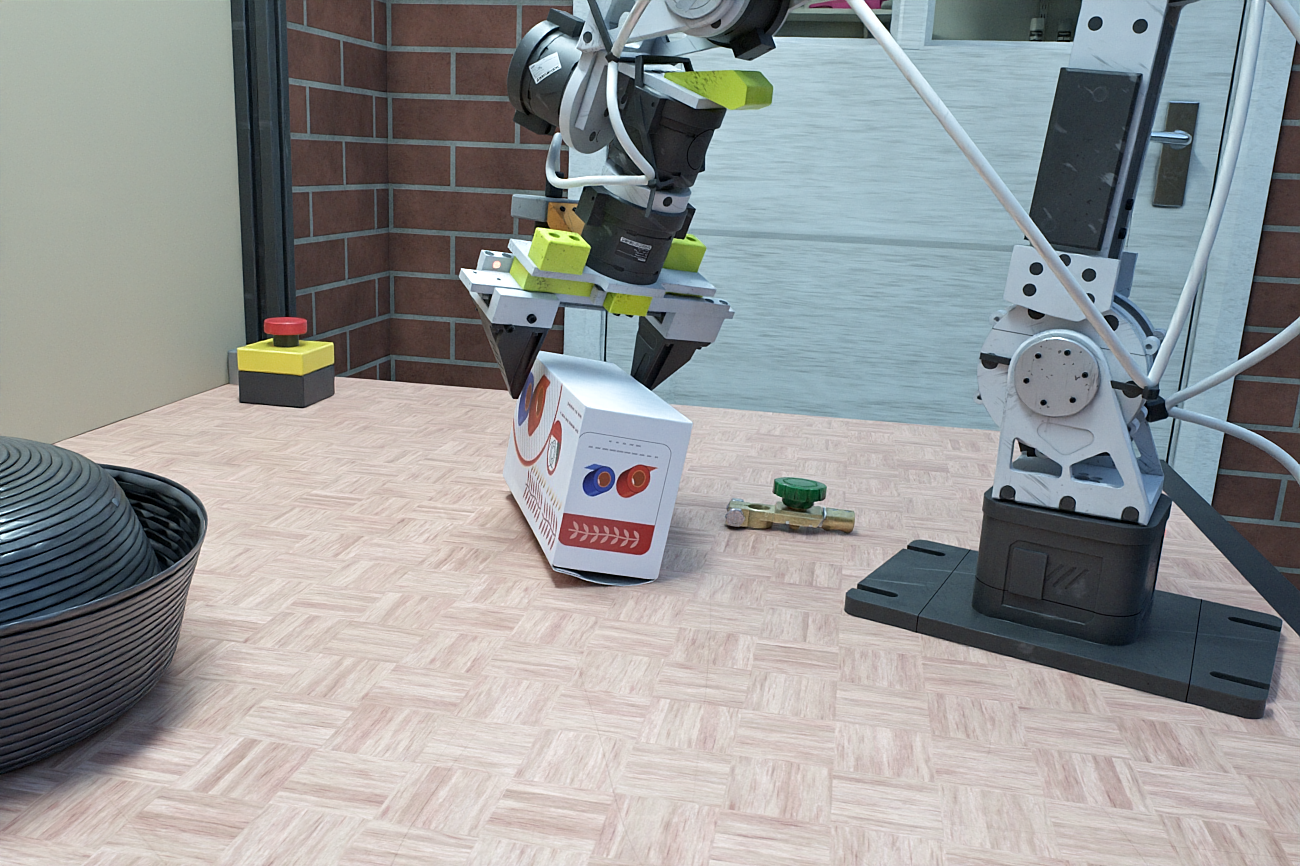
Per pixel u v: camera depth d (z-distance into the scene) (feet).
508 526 2.482
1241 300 5.451
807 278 5.959
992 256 5.729
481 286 2.255
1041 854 1.365
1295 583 5.752
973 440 3.448
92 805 1.386
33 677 1.375
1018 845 1.381
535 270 2.250
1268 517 5.704
